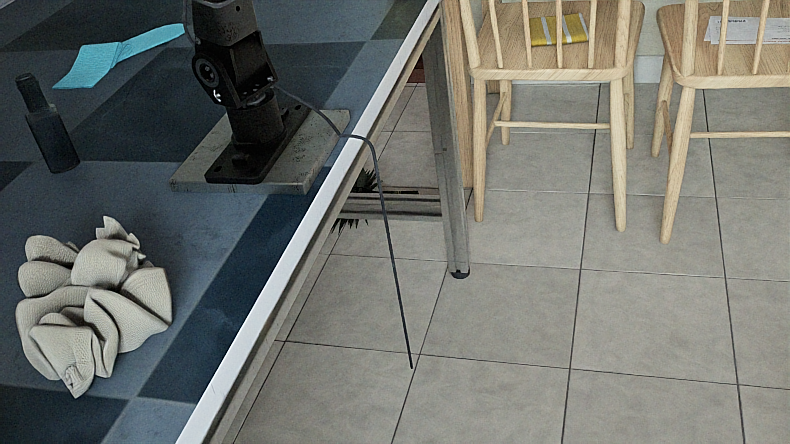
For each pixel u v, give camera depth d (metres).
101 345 0.673
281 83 1.167
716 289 1.767
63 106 1.212
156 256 0.840
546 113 2.544
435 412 1.589
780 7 1.889
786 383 1.524
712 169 2.159
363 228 2.156
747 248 1.865
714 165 2.169
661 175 2.165
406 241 2.080
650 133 2.354
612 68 1.745
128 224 0.902
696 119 2.383
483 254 1.988
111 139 1.092
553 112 2.543
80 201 0.961
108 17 1.548
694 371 1.582
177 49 1.346
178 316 0.752
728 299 1.739
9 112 1.223
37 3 1.701
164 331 0.736
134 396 0.671
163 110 1.147
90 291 0.662
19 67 1.385
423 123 2.606
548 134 2.433
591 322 1.736
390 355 1.740
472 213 2.142
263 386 1.716
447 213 1.807
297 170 0.915
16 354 0.739
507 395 1.599
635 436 1.473
